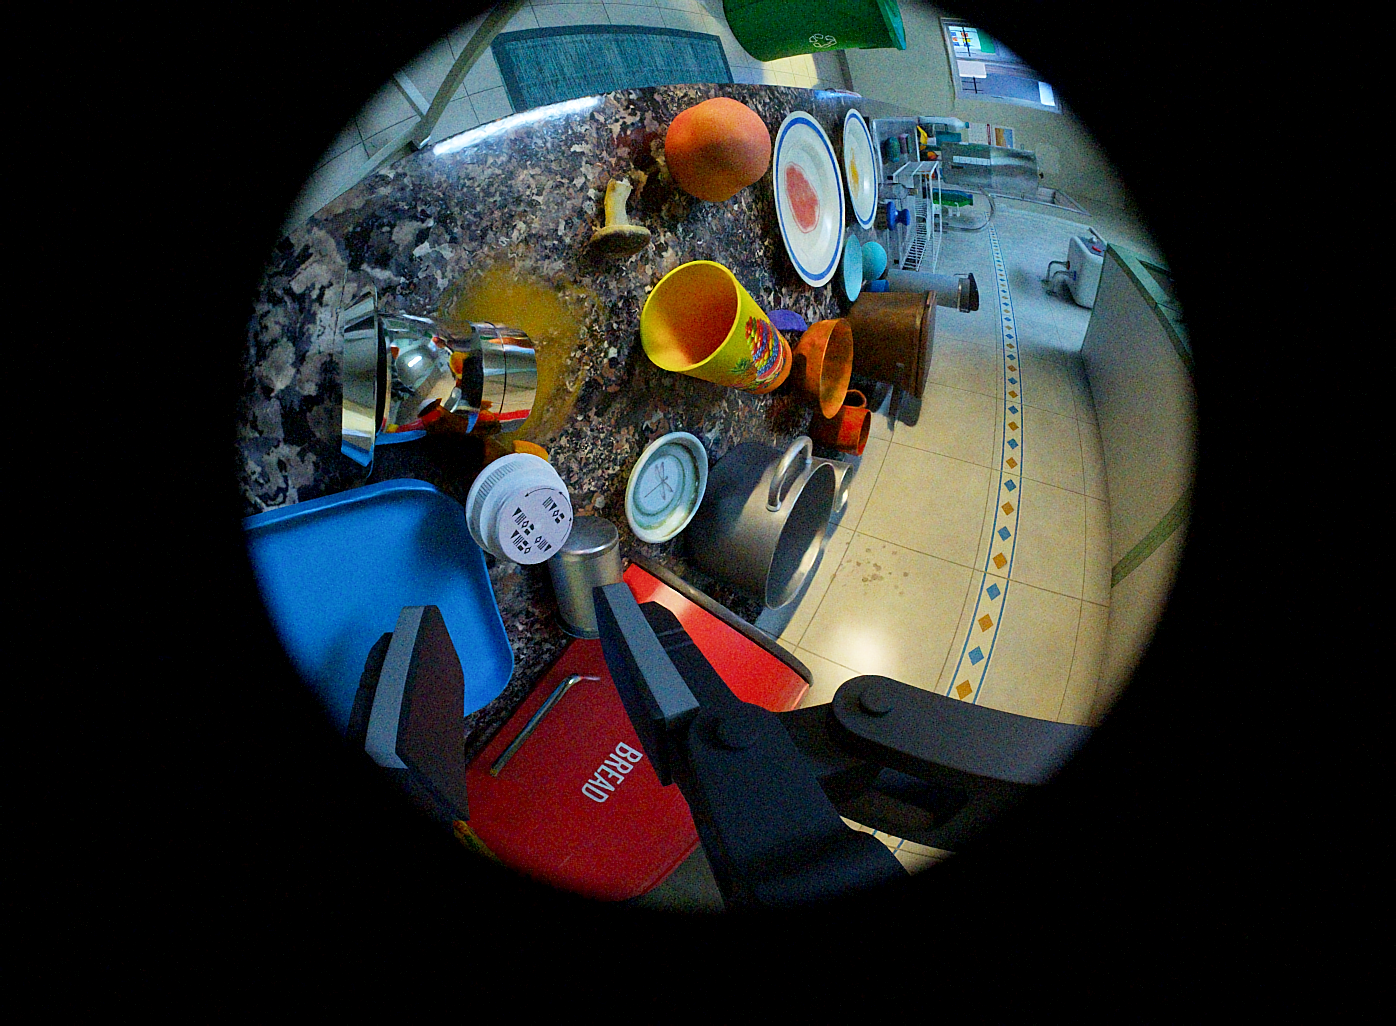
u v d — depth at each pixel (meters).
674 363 0.269
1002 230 1.253
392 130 0.450
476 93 0.577
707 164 0.197
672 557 0.362
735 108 0.176
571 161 0.173
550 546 0.124
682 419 0.325
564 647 0.258
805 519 0.466
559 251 0.190
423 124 0.415
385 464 0.135
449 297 0.146
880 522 0.534
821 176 0.426
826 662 0.411
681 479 0.329
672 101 0.211
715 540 0.345
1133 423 0.343
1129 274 0.341
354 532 0.121
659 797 0.192
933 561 0.460
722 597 0.484
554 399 0.217
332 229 0.083
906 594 0.441
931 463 0.576
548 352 0.205
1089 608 0.304
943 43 1.526
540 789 0.170
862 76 2.235
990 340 0.748
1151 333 0.284
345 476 0.117
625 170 0.205
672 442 0.300
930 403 0.670
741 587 0.344
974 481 0.523
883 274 0.801
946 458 0.572
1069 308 0.748
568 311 0.208
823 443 0.589
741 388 0.309
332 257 0.089
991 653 0.337
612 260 0.223
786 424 0.513
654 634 0.054
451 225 0.133
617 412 0.263
